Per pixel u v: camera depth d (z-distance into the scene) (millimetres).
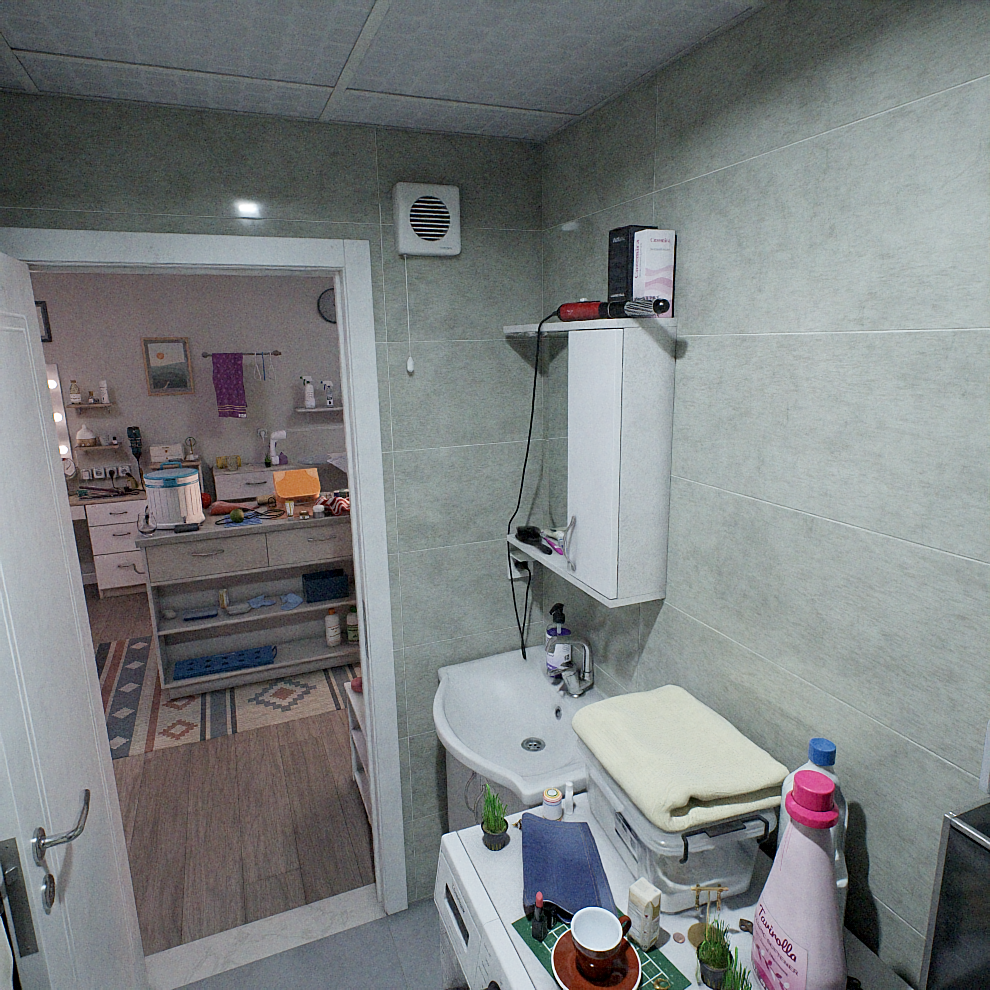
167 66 1327
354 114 1625
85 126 1496
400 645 2042
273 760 3038
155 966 2044
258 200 1653
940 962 897
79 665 1541
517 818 1407
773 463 1219
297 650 3861
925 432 952
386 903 2211
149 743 3185
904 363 970
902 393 978
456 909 1270
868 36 971
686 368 1415
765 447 1233
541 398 2051
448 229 1790
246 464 5535
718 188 1276
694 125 1318
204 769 2987
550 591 2144
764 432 1231
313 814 2685
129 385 5200
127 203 1553
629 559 1506
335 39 1223
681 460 1462
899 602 1017
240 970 2029
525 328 1766
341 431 5882
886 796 1075
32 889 1065
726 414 1318
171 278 5160
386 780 2102
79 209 1522
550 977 1058
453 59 1320
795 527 1188
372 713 2052
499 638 2169
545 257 1941
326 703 3497
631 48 1290
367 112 1613
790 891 958
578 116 1663
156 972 2024
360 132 1708
